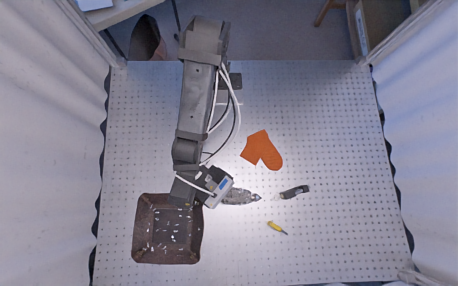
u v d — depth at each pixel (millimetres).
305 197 714
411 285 645
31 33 464
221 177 536
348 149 758
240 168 725
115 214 674
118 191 690
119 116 745
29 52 459
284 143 752
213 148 736
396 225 707
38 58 480
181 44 342
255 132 756
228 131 752
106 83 1596
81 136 603
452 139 575
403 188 719
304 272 665
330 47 1760
